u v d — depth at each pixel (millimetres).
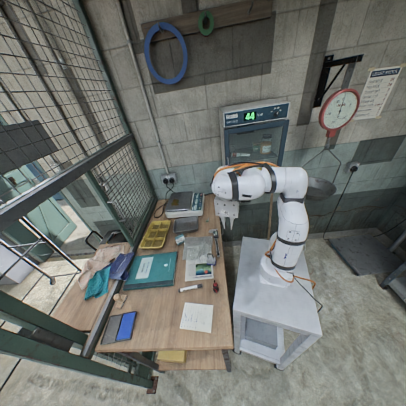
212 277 841
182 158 1362
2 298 453
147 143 1288
